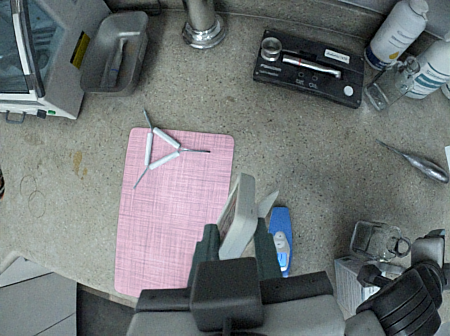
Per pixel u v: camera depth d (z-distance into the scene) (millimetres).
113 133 549
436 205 488
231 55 552
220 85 546
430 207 489
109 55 567
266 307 135
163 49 564
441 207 486
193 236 514
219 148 529
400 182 501
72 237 531
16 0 282
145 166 534
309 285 146
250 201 256
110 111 555
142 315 138
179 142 535
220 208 517
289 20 551
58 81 457
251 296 117
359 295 364
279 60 513
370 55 505
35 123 568
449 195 487
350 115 523
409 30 361
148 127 545
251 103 538
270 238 221
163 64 560
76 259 525
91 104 561
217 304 117
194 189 523
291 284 150
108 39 551
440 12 364
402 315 183
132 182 532
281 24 555
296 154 521
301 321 120
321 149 519
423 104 515
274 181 518
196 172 527
